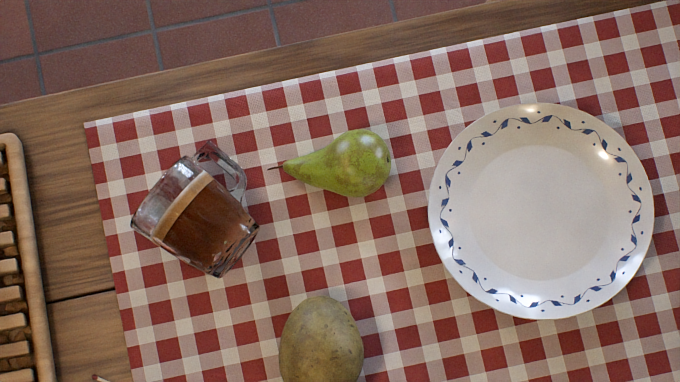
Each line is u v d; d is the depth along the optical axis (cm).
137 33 227.1
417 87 146.6
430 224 141.5
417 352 141.1
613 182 143.3
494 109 146.0
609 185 143.3
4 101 225.1
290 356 135.0
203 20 227.4
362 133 140.6
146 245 143.6
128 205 144.4
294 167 142.9
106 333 141.9
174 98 146.7
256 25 227.2
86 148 145.8
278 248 143.4
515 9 148.2
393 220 143.8
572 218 142.8
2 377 138.4
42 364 138.8
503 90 146.4
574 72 146.7
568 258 142.0
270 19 227.3
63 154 145.7
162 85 147.0
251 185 144.7
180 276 142.9
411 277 142.6
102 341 141.8
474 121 143.6
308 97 146.5
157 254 143.4
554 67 146.8
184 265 143.1
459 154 143.3
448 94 146.4
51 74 225.9
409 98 146.3
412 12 227.3
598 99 146.1
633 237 141.7
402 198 144.3
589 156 143.9
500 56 147.1
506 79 146.6
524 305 140.3
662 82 146.4
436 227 141.6
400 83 146.7
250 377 140.8
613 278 140.8
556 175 143.7
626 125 145.5
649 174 144.5
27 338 141.3
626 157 143.1
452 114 145.9
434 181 142.4
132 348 141.5
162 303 142.4
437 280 142.5
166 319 142.1
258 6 227.8
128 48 226.6
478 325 141.6
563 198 143.2
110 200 144.6
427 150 145.2
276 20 227.3
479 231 142.6
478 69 146.9
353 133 140.7
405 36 147.8
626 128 145.4
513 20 148.0
